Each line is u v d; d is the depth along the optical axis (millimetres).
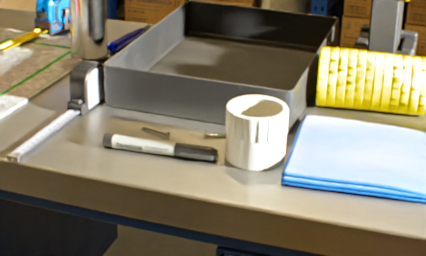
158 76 994
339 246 798
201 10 1295
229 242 897
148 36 1147
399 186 831
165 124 993
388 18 1065
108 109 1032
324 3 3751
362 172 857
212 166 893
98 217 945
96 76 1023
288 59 1208
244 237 832
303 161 881
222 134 958
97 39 1173
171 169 885
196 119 1002
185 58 1203
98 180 864
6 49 1204
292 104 955
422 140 944
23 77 1121
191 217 843
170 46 1242
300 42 1262
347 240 792
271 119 860
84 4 1143
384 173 855
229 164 898
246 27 1281
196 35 1305
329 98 1019
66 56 1202
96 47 1177
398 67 997
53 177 884
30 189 903
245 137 870
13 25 1357
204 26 1305
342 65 1006
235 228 831
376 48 1088
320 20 1235
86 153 916
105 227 1412
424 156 907
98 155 912
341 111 1040
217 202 825
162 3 4091
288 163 876
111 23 1369
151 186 849
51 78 1118
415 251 772
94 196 875
